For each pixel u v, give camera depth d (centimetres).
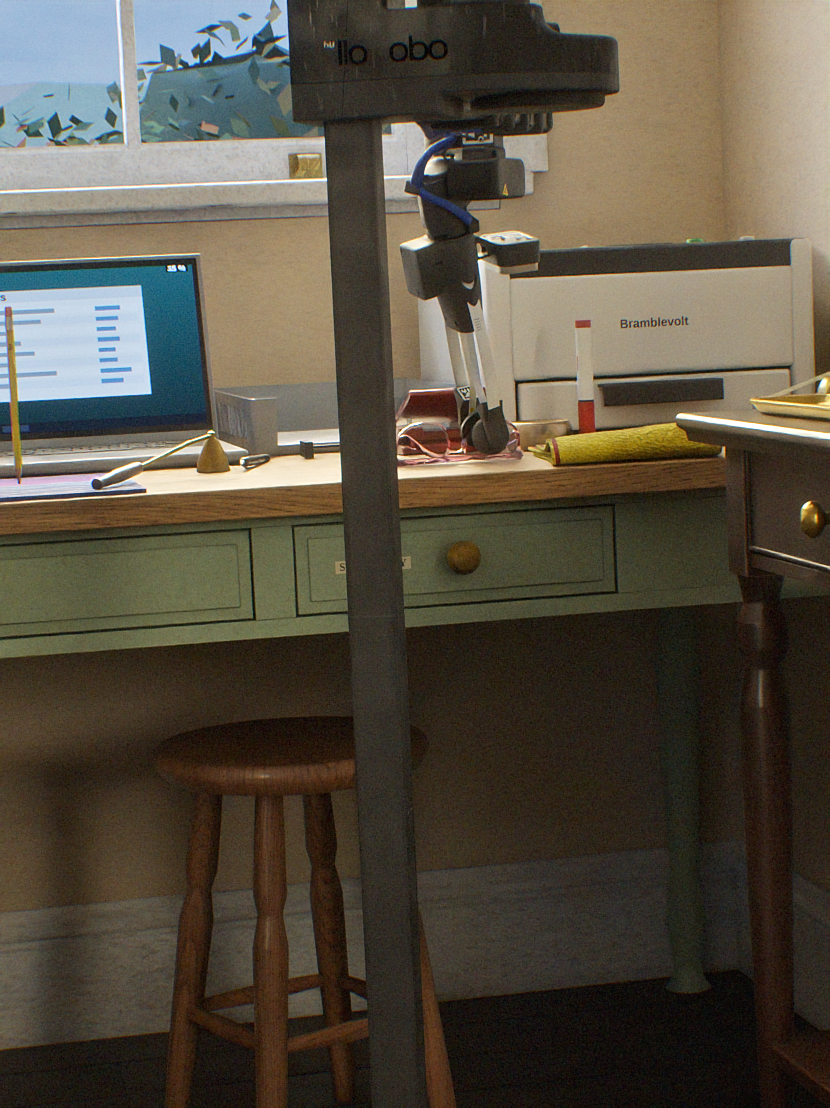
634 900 333.4
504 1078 296.4
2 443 284.8
